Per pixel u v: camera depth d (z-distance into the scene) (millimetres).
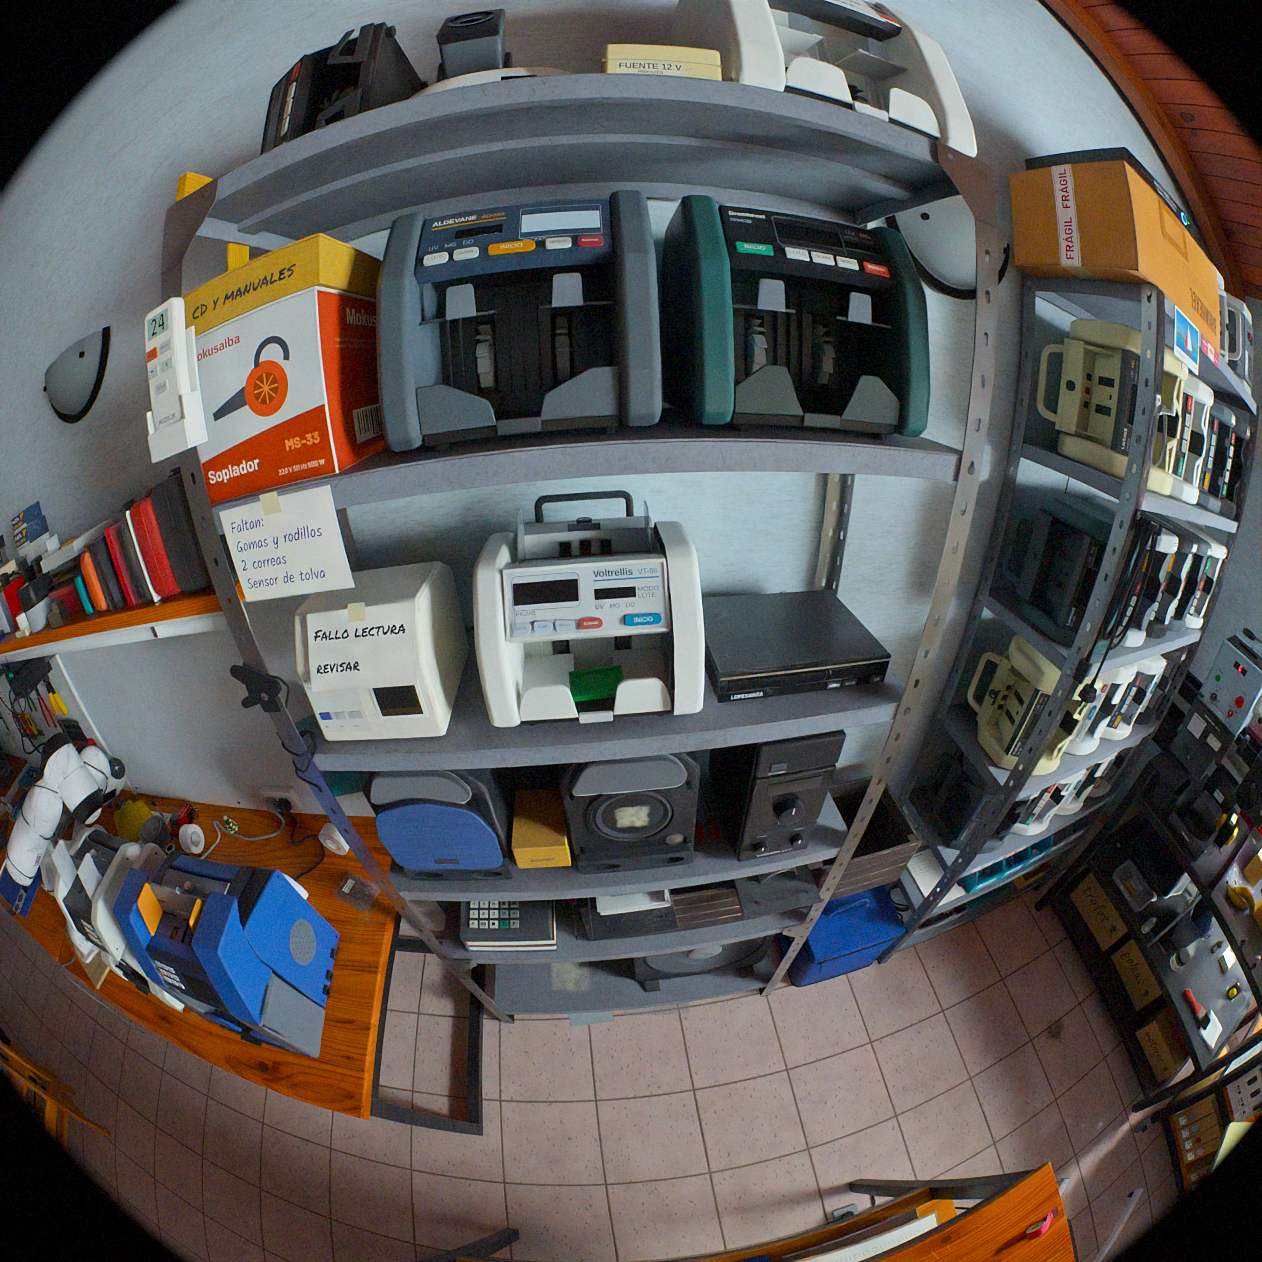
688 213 365
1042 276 533
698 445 416
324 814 1037
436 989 1274
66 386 346
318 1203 421
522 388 482
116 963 418
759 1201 651
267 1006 445
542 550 637
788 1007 1238
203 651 756
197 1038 422
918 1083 897
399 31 254
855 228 380
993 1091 770
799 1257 284
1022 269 545
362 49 162
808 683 636
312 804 1013
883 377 457
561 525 658
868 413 440
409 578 575
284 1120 661
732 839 810
